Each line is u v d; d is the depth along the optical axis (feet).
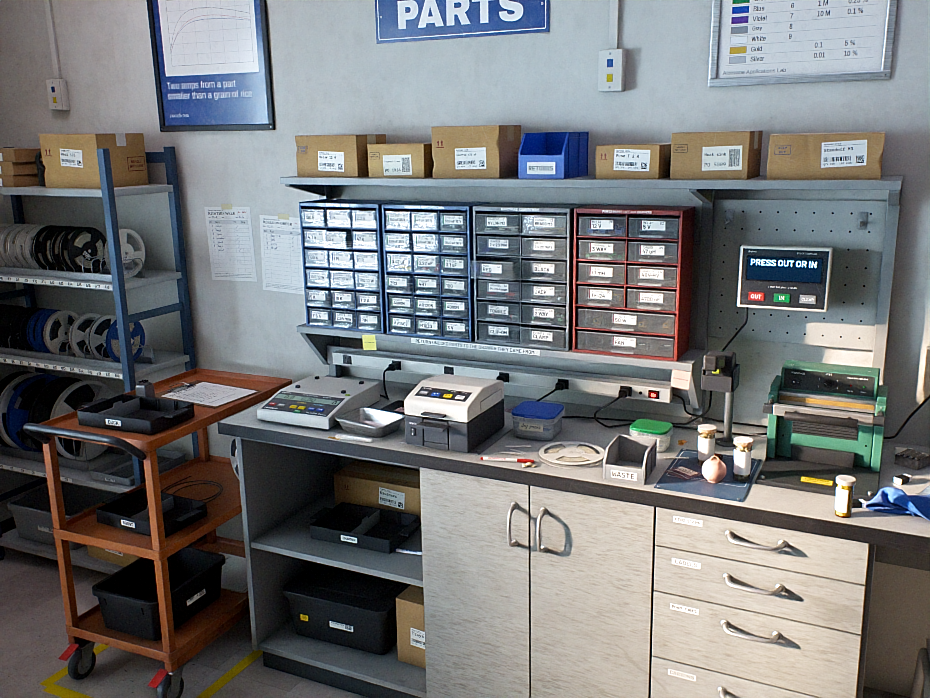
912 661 8.526
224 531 12.222
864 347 7.998
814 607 6.844
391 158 8.998
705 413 8.573
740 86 8.065
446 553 8.263
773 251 7.826
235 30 10.316
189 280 11.496
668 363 8.161
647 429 7.940
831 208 7.865
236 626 10.808
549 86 8.839
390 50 9.518
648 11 8.273
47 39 11.643
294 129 10.276
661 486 7.201
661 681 7.565
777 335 8.304
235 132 10.655
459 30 9.111
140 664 10.093
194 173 11.069
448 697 8.627
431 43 9.293
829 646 6.860
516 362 9.674
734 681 7.271
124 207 11.710
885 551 8.215
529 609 8.005
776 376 7.819
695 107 8.274
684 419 8.850
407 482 9.959
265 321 11.094
